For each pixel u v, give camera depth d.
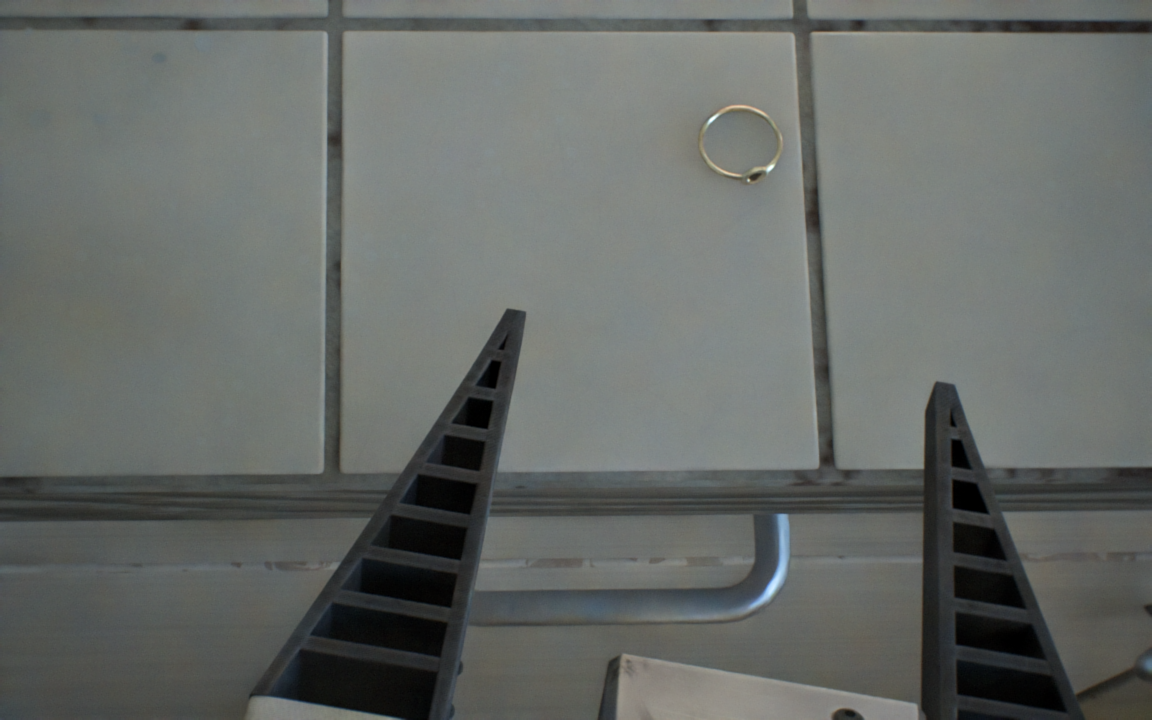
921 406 0.493
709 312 0.497
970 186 0.509
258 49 0.509
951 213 0.507
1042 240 0.506
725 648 0.867
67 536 0.636
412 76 0.510
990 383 0.496
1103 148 0.514
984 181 0.510
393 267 0.496
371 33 0.512
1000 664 0.397
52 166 0.498
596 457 0.486
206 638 0.814
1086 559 0.703
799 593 0.749
